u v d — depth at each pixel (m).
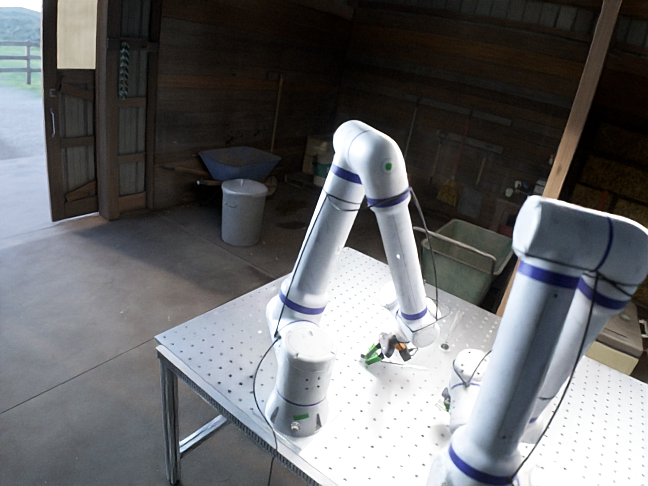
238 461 2.011
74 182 3.991
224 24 4.440
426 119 6.155
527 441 1.001
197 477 1.882
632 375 3.201
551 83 5.068
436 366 1.590
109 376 2.346
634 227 0.694
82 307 2.870
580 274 0.720
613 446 1.296
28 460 1.732
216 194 5.361
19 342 2.413
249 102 5.238
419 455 1.186
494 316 2.013
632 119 4.634
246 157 5.338
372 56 6.371
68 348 2.473
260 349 1.514
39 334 2.522
